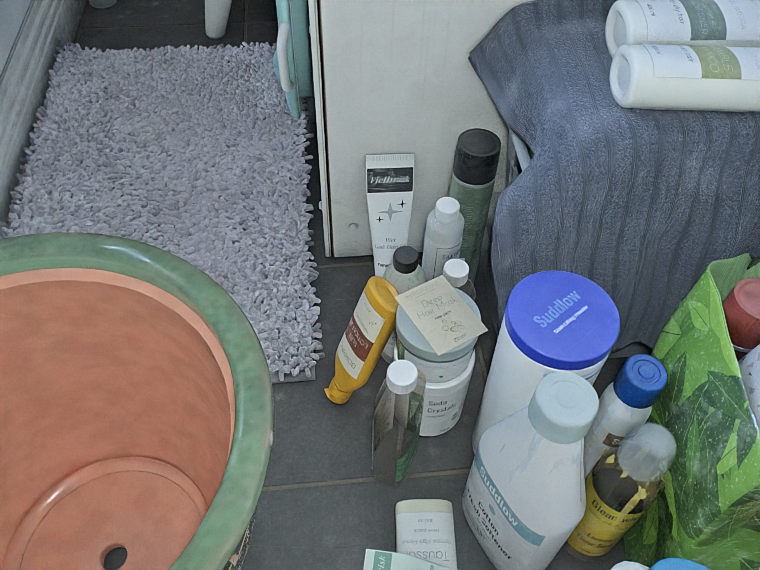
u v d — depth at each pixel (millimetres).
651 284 736
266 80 1250
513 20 719
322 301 968
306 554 752
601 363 612
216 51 1310
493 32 734
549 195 629
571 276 646
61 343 687
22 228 1000
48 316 657
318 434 841
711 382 595
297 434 841
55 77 1199
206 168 1114
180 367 688
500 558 715
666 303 744
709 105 606
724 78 590
